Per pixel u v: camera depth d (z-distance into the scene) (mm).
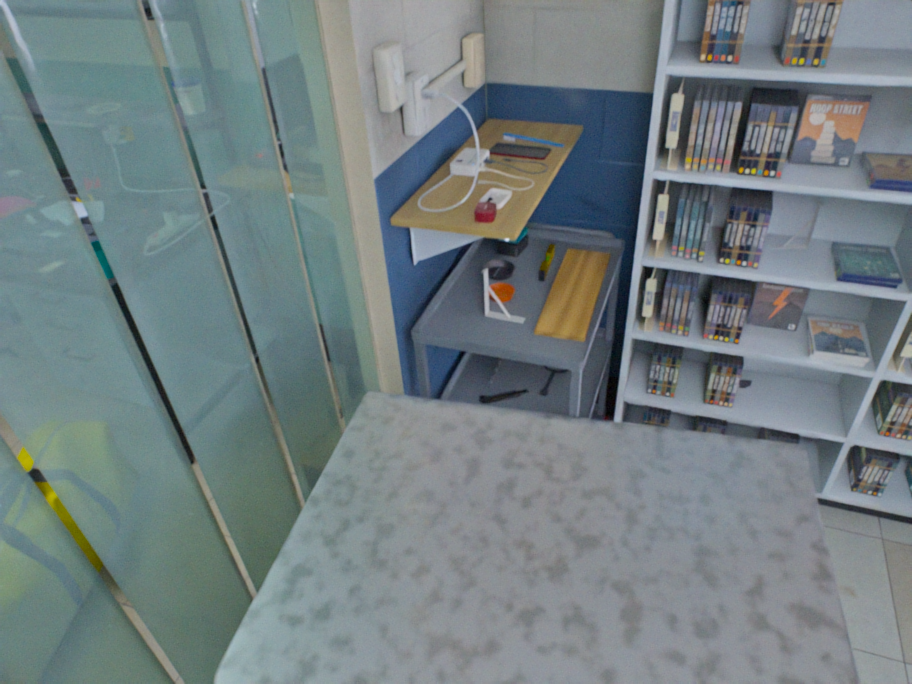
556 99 1798
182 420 2515
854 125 1488
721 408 1961
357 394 2341
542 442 1022
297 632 783
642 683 720
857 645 1711
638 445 1008
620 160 1842
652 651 748
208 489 2231
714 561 839
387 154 1341
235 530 2088
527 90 1809
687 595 803
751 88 1606
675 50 1522
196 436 2442
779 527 877
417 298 1635
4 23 2264
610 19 1632
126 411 2570
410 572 845
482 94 1825
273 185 1414
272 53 1894
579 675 730
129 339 1967
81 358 2052
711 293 1776
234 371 2748
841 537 1978
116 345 2009
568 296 1685
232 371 2748
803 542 856
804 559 836
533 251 1911
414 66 1388
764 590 804
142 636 1808
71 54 2249
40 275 1897
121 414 2557
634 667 734
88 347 2063
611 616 785
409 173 1459
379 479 974
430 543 879
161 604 1886
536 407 1860
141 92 2248
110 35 2150
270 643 773
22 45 2296
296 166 1440
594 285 1723
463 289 1759
